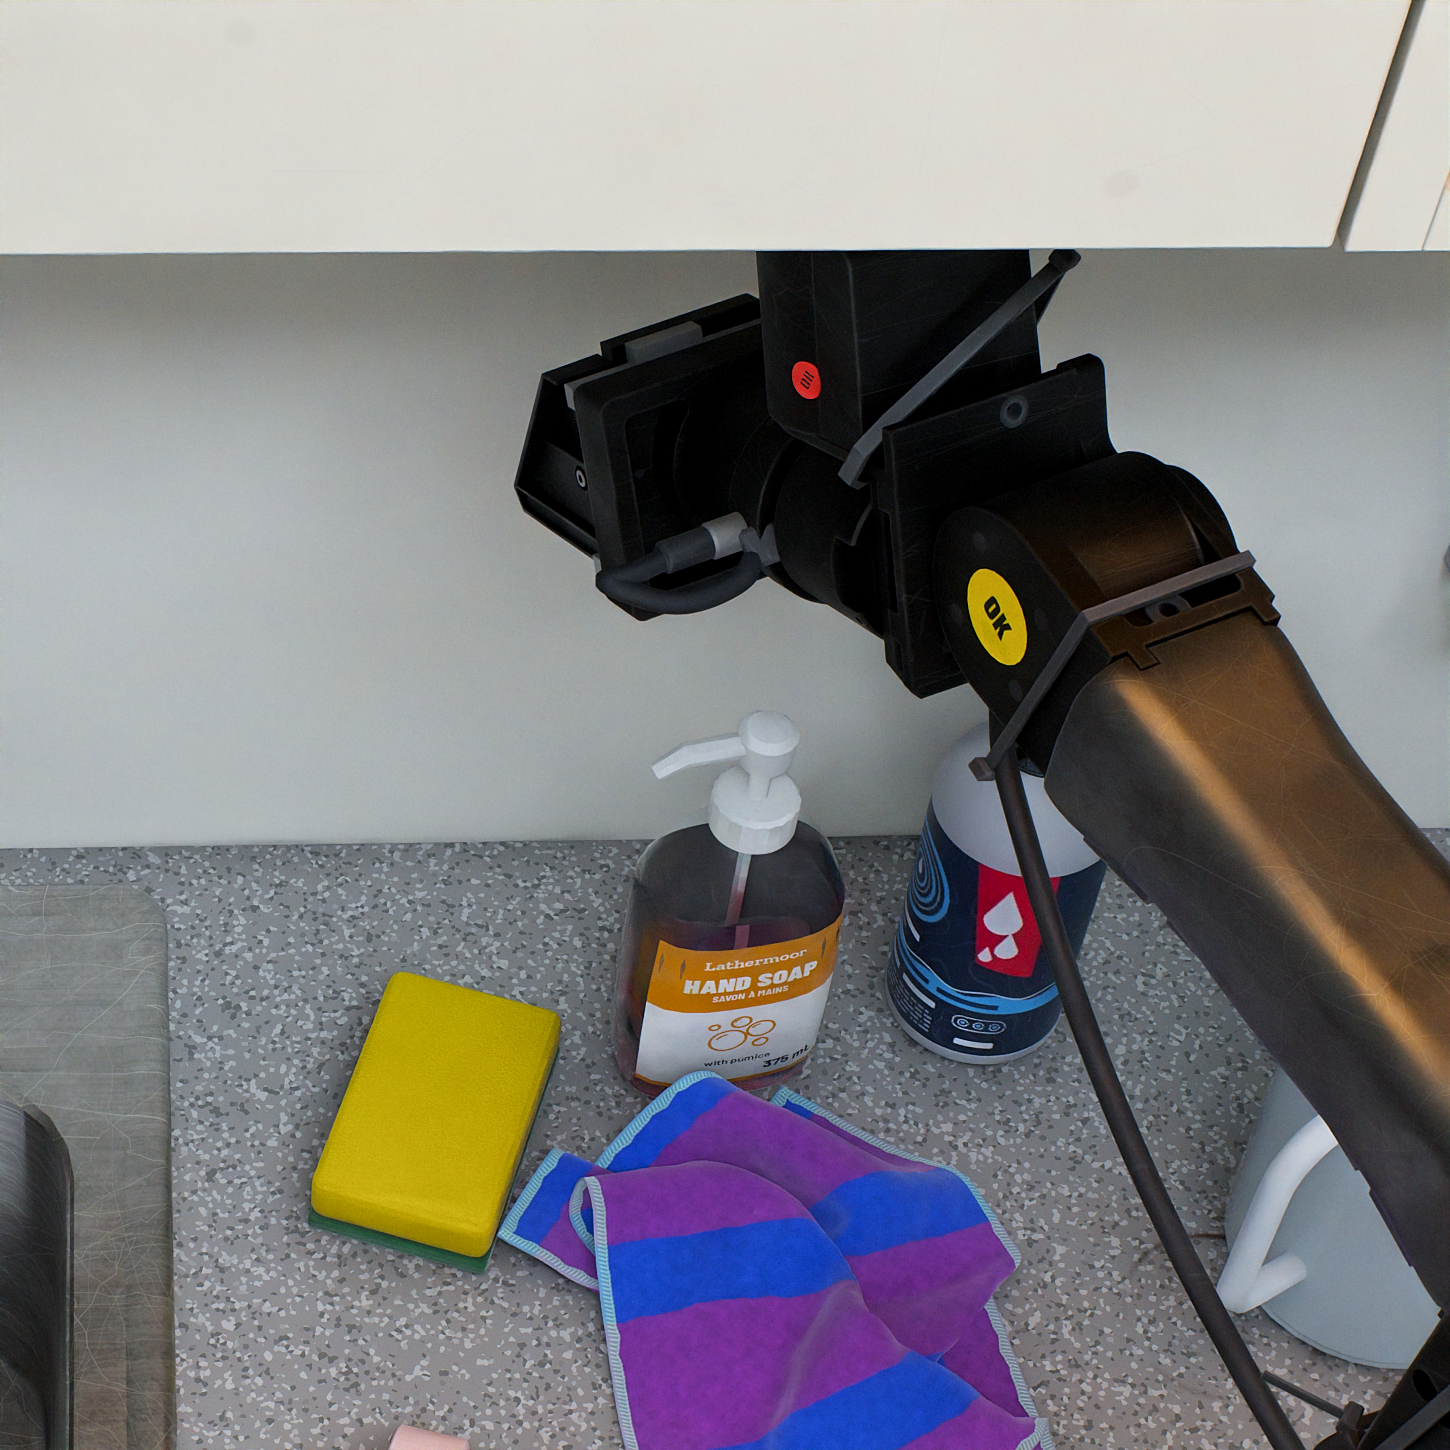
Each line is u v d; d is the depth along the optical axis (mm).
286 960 1377
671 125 730
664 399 1003
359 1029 1355
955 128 734
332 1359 1257
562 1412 1245
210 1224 1293
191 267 1184
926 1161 1317
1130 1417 1251
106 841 1415
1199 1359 1268
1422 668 1370
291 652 1333
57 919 1384
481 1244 1268
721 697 1364
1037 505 869
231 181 736
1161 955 1393
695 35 712
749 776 1229
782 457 964
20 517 1271
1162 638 845
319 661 1338
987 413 897
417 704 1359
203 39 707
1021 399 900
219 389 1227
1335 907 803
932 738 1389
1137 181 747
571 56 715
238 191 738
